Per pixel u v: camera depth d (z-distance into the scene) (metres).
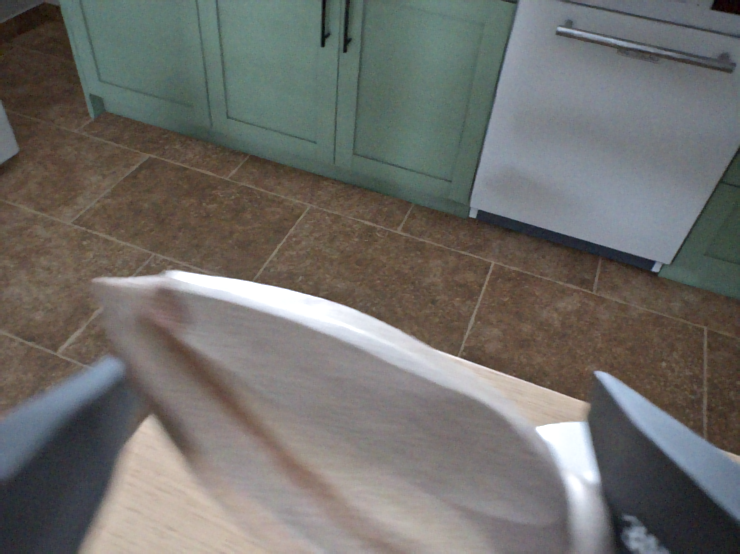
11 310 1.642
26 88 2.411
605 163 1.646
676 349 1.700
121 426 0.096
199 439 0.081
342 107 1.862
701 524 0.073
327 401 0.080
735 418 1.555
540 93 1.590
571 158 1.673
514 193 1.810
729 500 0.071
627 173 1.642
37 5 2.743
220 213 1.971
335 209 2.023
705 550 0.073
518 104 1.631
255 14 1.778
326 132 1.943
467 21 1.567
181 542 0.393
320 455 0.079
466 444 0.085
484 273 1.859
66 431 0.080
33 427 0.077
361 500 0.080
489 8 1.519
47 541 0.079
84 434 0.084
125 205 1.967
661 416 0.088
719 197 1.610
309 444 0.079
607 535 0.090
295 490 0.080
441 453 0.083
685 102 1.474
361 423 0.080
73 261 1.781
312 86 1.863
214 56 1.916
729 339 1.739
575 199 1.749
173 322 0.083
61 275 1.740
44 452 0.076
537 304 1.784
